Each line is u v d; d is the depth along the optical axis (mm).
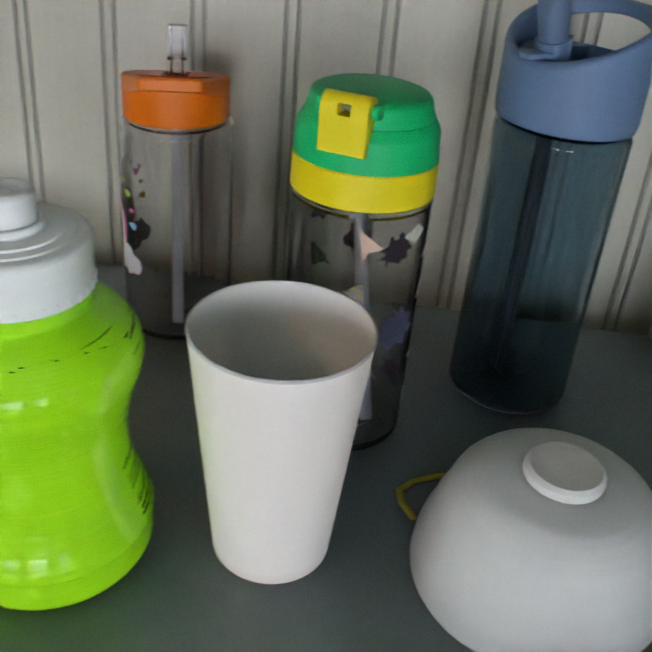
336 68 535
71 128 580
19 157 597
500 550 321
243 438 304
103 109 570
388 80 371
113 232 619
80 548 321
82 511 318
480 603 326
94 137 582
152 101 440
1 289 267
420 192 365
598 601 314
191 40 538
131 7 531
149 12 532
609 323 603
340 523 390
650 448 459
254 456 308
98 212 612
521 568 316
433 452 441
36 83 566
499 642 324
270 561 344
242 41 534
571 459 346
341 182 354
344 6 514
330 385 293
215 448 317
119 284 573
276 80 544
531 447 360
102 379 290
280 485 316
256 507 324
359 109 334
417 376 504
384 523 392
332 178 355
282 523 330
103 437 311
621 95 377
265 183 583
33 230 281
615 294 590
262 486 317
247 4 521
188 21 532
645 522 329
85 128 579
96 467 316
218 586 351
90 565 324
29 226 280
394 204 359
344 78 369
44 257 273
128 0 529
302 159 364
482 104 534
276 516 327
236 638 328
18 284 269
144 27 537
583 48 420
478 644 330
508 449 359
